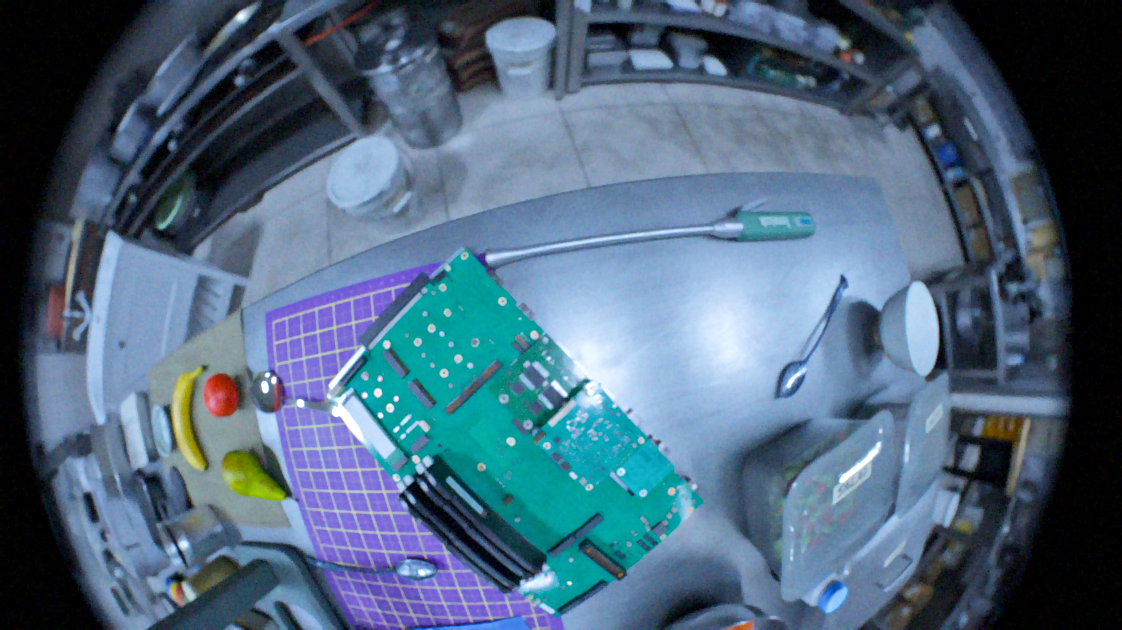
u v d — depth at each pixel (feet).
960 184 3.298
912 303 0.788
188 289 2.583
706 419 0.927
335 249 3.887
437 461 0.804
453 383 0.851
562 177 3.936
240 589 0.585
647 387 0.932
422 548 0.892
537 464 0.845
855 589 0.657
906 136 4.194
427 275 0.866
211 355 0.927
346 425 0.912
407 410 0.844
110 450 0.620
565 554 0.831
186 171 2.924
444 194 3.922
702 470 0.919
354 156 2.808
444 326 0.858
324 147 3.612
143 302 1.782
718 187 0.967
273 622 0.824
